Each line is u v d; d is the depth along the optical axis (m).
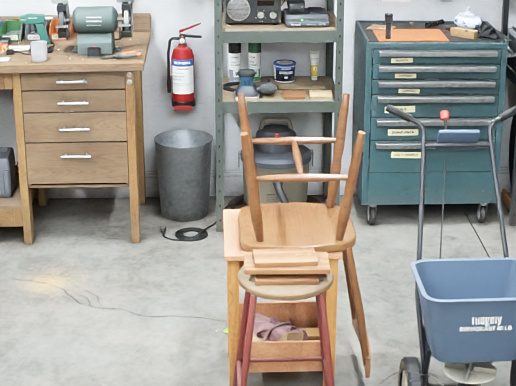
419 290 3.849
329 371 3.654
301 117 5.937
